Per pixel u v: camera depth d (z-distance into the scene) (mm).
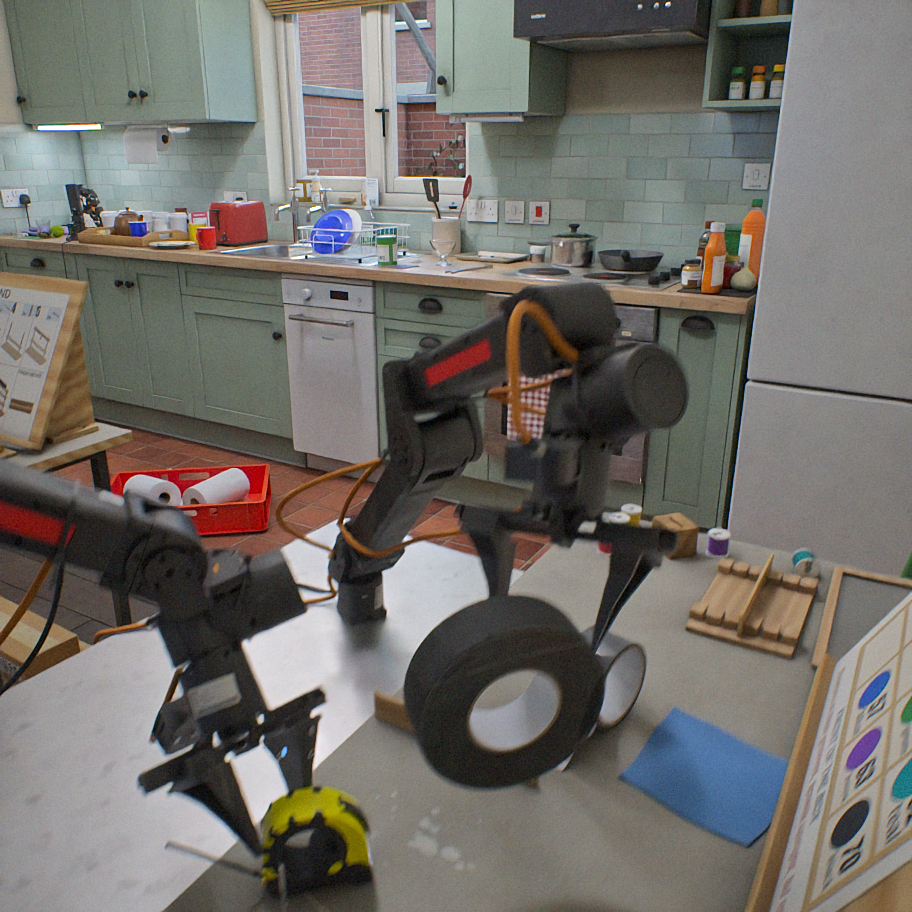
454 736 588
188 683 648
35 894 694
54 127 4156
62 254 3973
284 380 3483
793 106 2174
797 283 2298
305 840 705
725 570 1135
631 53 2951
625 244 3159
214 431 3897
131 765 840
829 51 2098
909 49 2013
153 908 681
